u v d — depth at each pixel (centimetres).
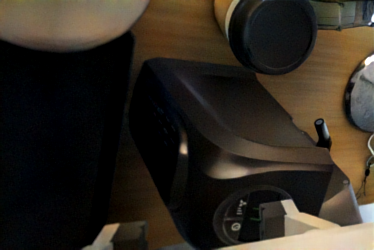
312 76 38.3
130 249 11.8
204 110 21.8
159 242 35.9
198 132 20.0
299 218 13.1
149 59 28.7
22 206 27.6
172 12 28.4
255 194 19.3
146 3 15.4
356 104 41.8
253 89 29.3
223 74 30.5
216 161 18.7
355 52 40.2
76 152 28.2
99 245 11.3
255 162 18.9
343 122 43.5
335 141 44.0
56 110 26.3
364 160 48.4
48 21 13.8
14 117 25.1
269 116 24.8
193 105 22.3
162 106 23.5
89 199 30.1
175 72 26.7
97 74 26.9
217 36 31.1
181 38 29.5
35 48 13.9
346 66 40.3
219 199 18.5
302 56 23.9
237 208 19.0
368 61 40.8
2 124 24.9
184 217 19.9
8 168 26.1
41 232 29.0
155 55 28.9
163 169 21.1
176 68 27.6
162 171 21.4
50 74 25.3
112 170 26.2
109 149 28.1
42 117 26.0
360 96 41.5
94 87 27.1
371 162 49.4
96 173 29.6
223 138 19.5
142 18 27.4
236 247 9.7
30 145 26.3
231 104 24.9
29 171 26.9
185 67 28.5
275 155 19.5
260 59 22.3
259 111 25.1
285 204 14.5
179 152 20.2
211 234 19.1
